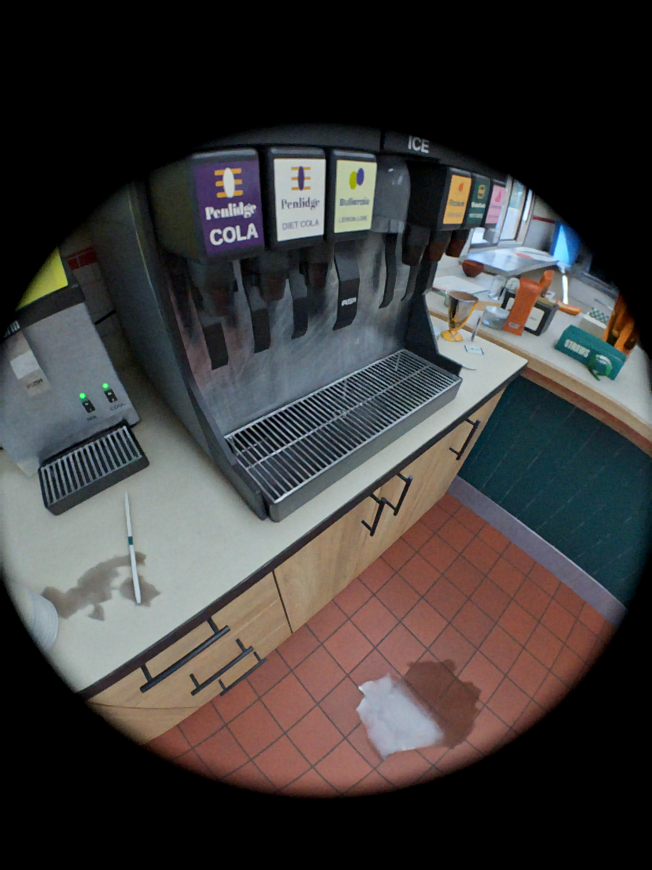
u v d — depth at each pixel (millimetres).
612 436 877
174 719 788
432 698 1010
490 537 1462
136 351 706
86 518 486
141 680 466
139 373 782
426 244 439
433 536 1464
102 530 473
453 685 1037
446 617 1210
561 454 1055
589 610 1198
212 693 868
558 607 1220
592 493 1018
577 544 1158
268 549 465
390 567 1356
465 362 848
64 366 462
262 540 475
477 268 1394
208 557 453
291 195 232
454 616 1212
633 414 743
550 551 1283
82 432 553
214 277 273
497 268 1484
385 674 1069
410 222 407
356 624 1191
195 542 469
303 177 227
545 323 978
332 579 942
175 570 437
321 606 1107
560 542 1224
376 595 1271
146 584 420
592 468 980
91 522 482
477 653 1112
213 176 186
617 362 817
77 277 606
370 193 278
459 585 1302
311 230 266
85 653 347
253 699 1001
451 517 1537
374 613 1221
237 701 993
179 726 917
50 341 423
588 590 1194
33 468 516
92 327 459
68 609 384
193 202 192
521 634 1153
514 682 1029
